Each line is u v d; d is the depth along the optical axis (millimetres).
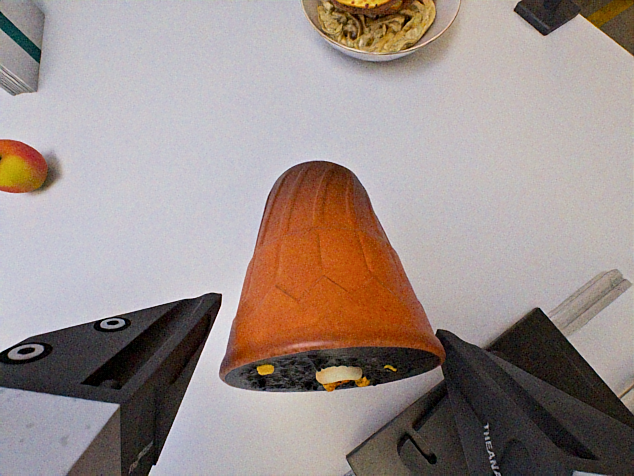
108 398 56
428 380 301
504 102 387
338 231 107
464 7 433
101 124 400
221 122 394
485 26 422
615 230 336
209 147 384
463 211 348
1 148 332
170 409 79
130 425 58
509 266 329
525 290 322
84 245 354
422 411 270
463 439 90
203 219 357
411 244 340
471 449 86
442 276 329
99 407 52
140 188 372
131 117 401
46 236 359
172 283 337
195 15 448
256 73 414
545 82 393
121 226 359
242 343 90
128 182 375
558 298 318
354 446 287
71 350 67
